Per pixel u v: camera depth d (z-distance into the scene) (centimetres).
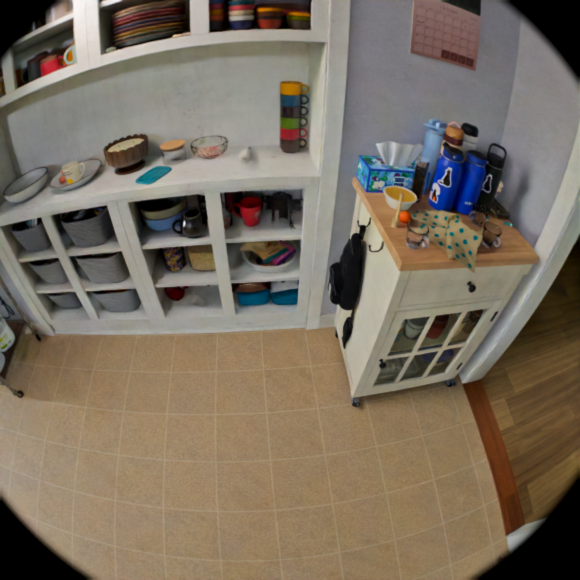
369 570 79.6
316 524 97.3
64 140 112.9
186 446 121.2
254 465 116.8
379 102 93.2
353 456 119.3
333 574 79.8
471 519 88.8
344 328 137.8
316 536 93.3
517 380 138.9
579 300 181.8
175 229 126.6
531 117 79.7
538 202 87.2
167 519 95.2
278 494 107.4
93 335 161.4
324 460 118.6
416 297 90.4
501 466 104.6
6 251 114.3
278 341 164.1
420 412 132.6
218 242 127.7
